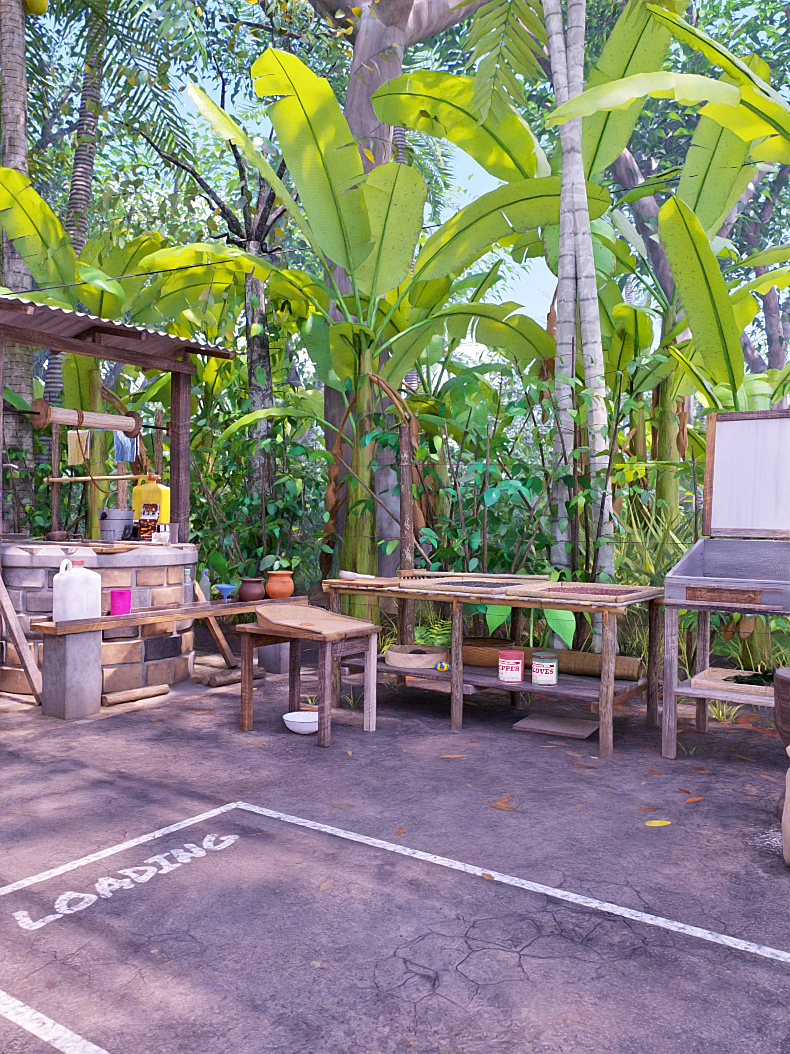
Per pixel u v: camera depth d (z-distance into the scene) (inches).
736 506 148.36
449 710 164.60
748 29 682.03
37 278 295.04
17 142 336.35
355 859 92.13
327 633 137.55
